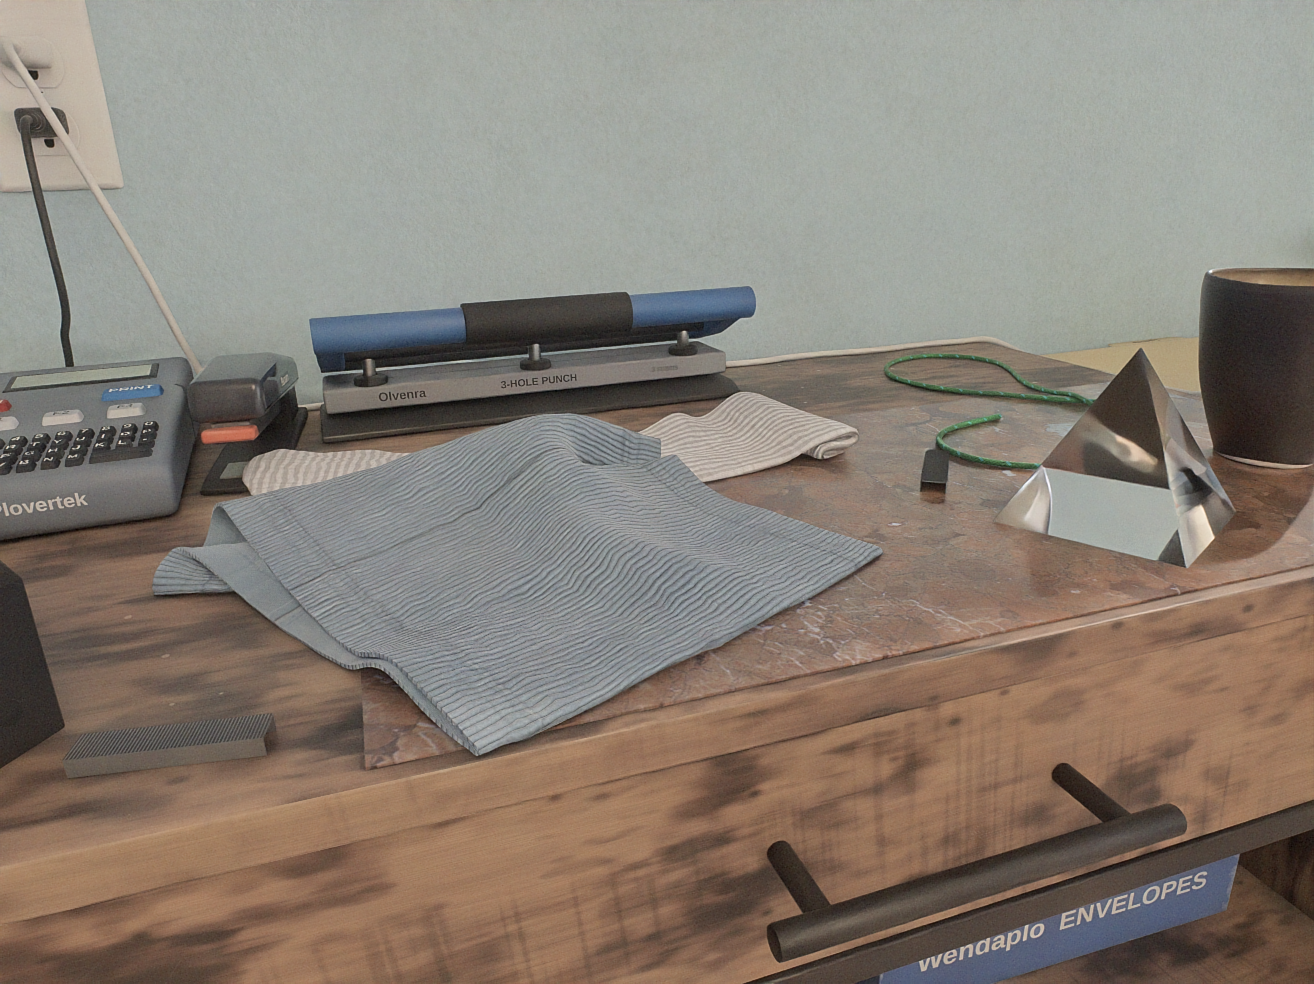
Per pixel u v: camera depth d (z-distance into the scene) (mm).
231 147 600
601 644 305
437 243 661
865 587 349
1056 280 850
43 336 599
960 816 359
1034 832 377
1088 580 349
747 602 325
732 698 280
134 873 231
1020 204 811
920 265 797
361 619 325
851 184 752
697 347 668
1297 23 848
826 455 499
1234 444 473
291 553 362
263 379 477
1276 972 525
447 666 284
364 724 270
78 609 351
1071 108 798
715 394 637
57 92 556
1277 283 491
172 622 339
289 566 355
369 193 636
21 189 567
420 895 288
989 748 352
